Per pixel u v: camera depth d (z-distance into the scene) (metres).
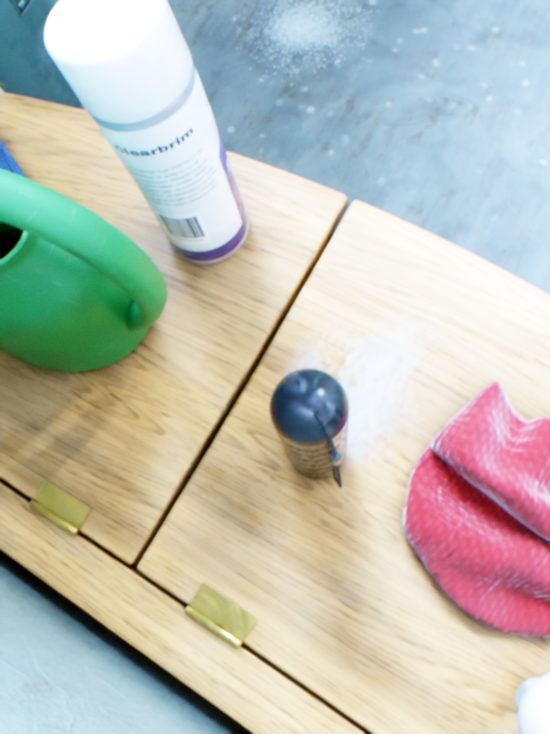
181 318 0.462
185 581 0.471
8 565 0.573
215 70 0.863
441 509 0.374
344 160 0.792
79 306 0.389
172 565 0.475
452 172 0.725
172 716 0.450
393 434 0.401
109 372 0.490
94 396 0.497
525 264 0.695
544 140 0.658
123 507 0.490
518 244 0.696
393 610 0.406
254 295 0.437
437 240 0.376
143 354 0.477
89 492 0.502
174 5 0.882
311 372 0.286
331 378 0.285
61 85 0.893
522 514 0.338
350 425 0.413
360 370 0.408
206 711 0.498
